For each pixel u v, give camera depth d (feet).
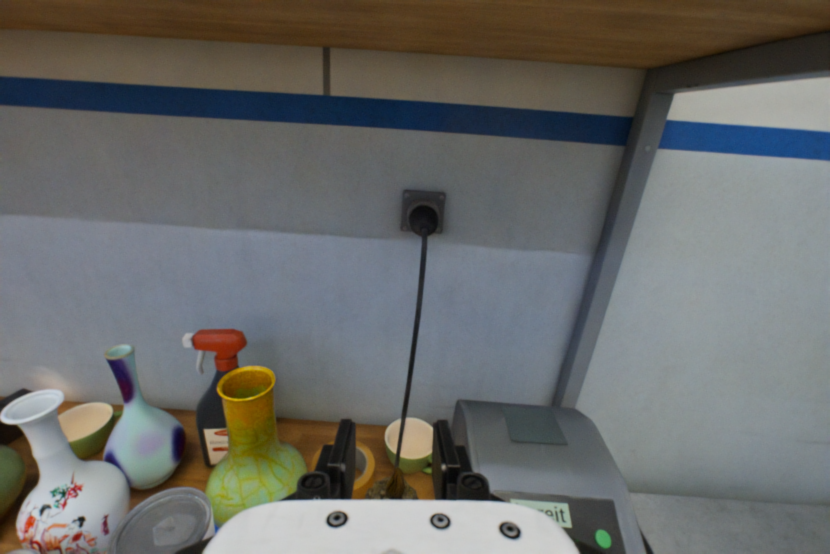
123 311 2.206
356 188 1.872
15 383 2.456
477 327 2.165
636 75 1.630
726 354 2.180
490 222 1.917
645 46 1.207
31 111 1.775
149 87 1.716
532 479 1.519
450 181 1.843
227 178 1.873
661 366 2.229
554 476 1.534
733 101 1.657
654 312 2.088
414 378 2.324
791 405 2.309
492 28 1.123
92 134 1.808
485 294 2.080
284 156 1.821
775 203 1.826
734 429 2.401
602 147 1.753
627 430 2.436
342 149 1.800
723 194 1.818
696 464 2.534
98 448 2.105
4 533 1.708
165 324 2.232
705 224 1.880
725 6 0.807
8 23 1.497
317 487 0.447
